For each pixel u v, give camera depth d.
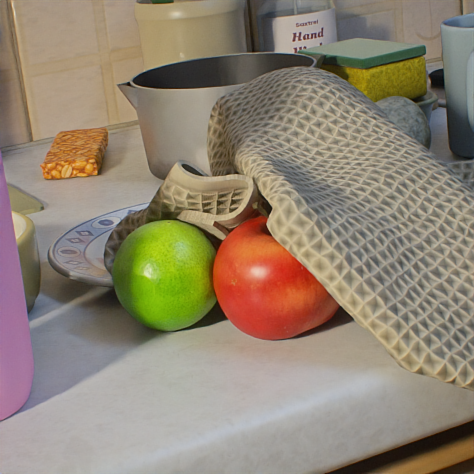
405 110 0.884
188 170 0.628
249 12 1.180
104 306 0.689
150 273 0.613
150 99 0.907
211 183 0.614
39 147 1.096
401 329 0.562
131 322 0.661
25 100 1.096
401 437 0.575
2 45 1.075
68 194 0.931
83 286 0.725
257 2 1.180
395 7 1.254
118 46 1.125
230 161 0.720
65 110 1.114
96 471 0.509
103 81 1.125
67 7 1.095
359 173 0.648
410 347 0.560
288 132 0.699
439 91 1.130
